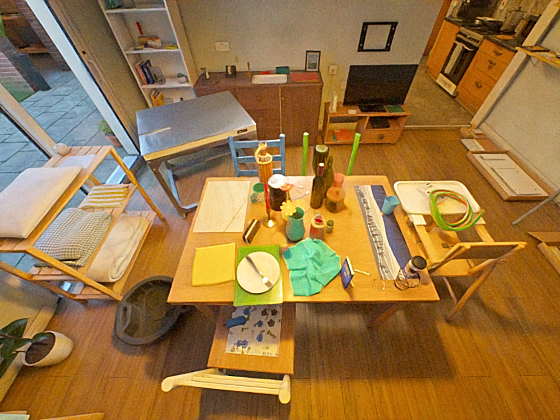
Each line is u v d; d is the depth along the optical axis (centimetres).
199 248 112.4
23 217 105.2
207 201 133.2
